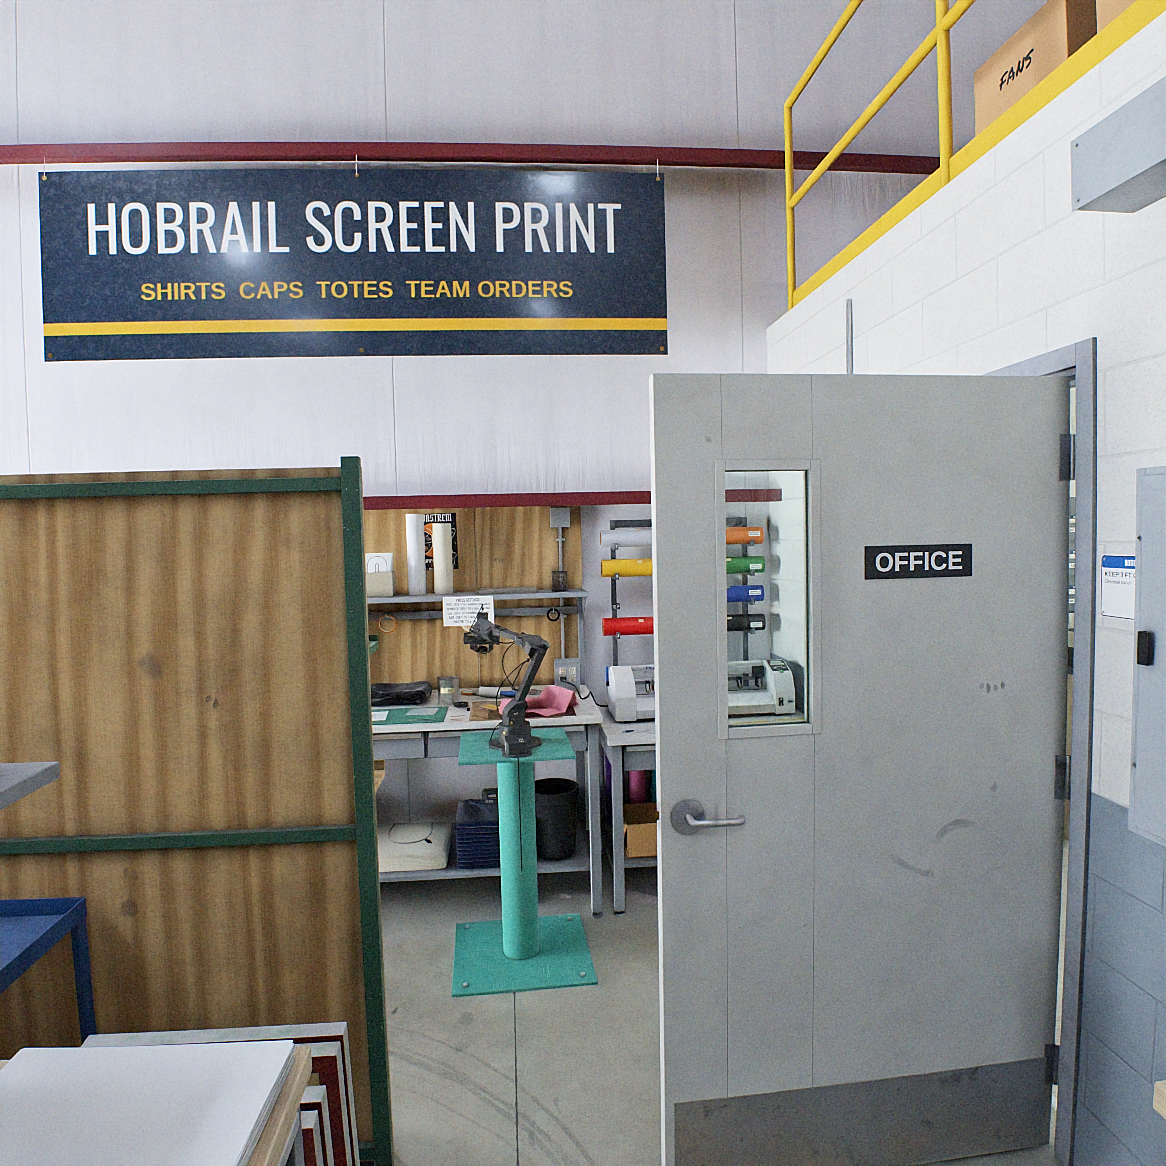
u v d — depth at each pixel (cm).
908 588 186.0
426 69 386.8
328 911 179.5
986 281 220.6
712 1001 186.4
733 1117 188.6
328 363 390.6
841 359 319.6
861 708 186.4
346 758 177.9
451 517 397.3
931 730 188.7
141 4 372.5
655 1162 201.1
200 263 362.9
